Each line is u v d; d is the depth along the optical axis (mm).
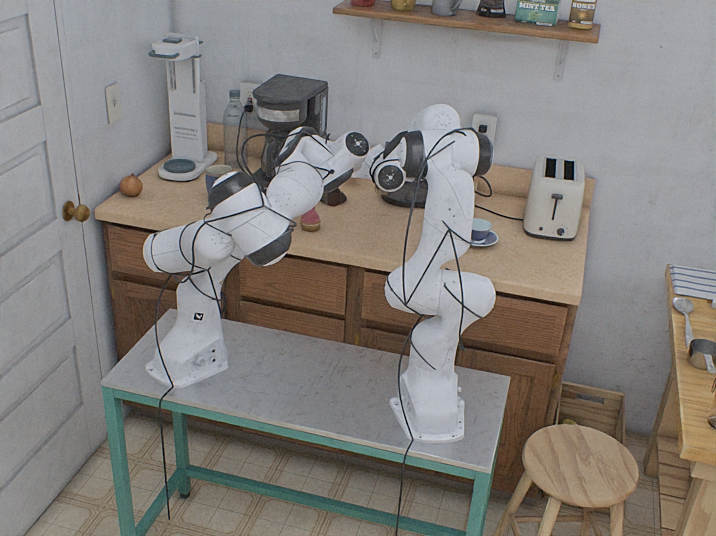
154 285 2750
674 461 2788
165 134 3038
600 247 2905
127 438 3044
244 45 2908
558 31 2437
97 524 2679
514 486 2712
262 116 2660
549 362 2479
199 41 2819
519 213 2756
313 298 2575
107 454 2965
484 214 2735
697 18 2479
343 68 2850
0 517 2472
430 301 1913
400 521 2577
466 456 1959
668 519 2554
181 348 2139
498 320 2433
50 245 2466
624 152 2726
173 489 2663
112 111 2648
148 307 2783
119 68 2654
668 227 2805
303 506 2794
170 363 2133
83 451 2882
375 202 2774
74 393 2762
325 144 2139
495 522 2775
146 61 2810
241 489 2848
